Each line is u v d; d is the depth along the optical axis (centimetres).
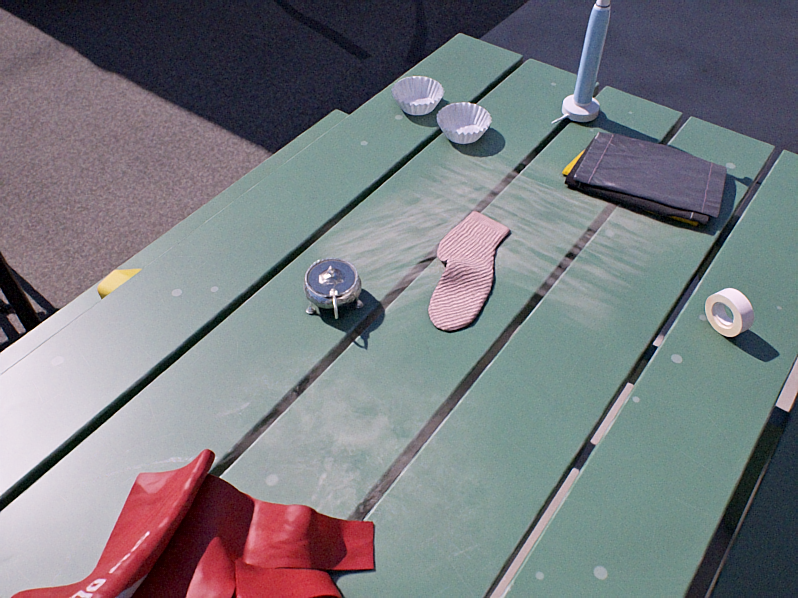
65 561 68.4
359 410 79.4
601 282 92.0
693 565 68.1
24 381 82.0
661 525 70.7
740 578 96.2
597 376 82.4
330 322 87.7
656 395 80.7
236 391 81.1
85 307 127.5
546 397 80.5
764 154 109.3
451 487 73.4
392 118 115.4
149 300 90.0
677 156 105.5
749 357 84.2
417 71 124.5
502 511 71.7
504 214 100.5
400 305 89.5
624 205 101.7
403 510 71.8
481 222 98.6
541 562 68.3
